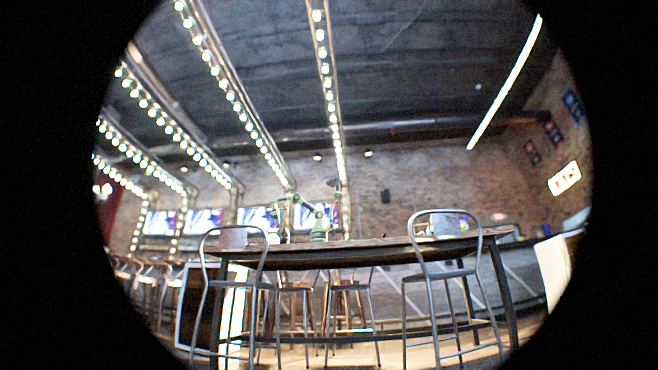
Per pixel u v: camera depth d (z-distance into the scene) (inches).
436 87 238.32
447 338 50.59
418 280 49.25
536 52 190.32
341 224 266.51
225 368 50.64
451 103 259.29
